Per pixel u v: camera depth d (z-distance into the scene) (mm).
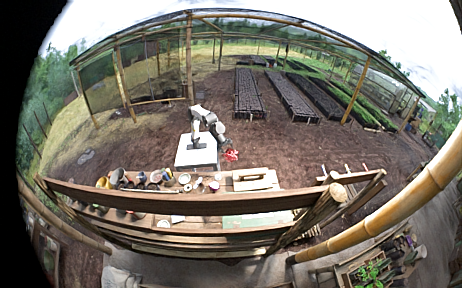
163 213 346
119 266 704
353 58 5174
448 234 1388
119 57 1286
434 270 873
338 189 354
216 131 727
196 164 1092
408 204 291
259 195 360
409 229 969
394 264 762
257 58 9463
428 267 980
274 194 369
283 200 388
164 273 914
